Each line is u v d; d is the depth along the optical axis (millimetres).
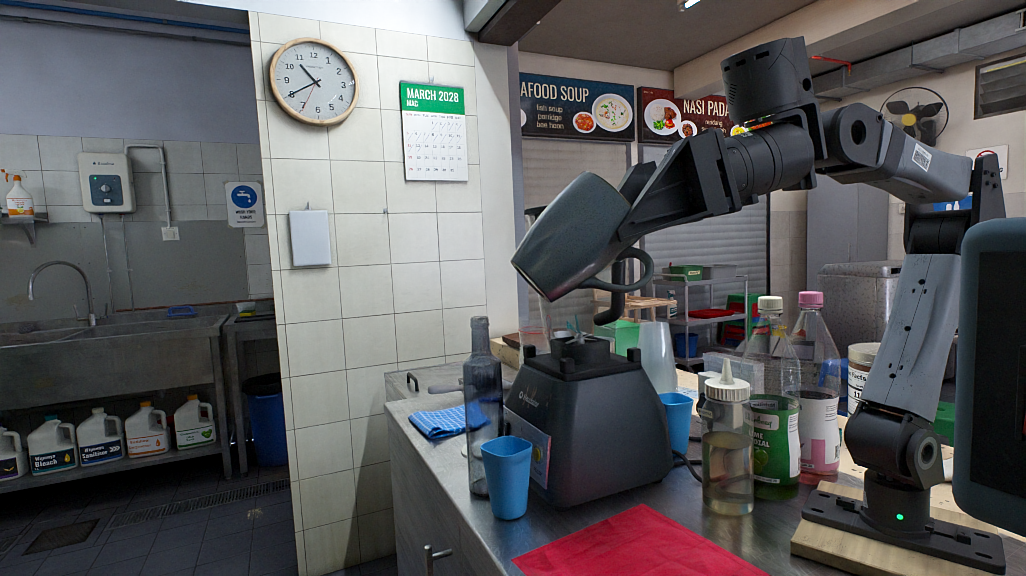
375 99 1933
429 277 2070
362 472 2007
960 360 215
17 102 2832
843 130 482
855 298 4071
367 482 2018
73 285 2991
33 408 2874
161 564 2083
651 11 3497
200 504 2600
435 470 871
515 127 2259
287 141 1814
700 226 5059
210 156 3242
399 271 2016
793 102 452
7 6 2789
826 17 3394
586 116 4333
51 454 2549
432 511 911
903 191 578
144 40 3058
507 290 2224
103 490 2784
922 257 609
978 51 4026
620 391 748
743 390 676
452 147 2060
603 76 4462
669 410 862
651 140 4647
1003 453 201
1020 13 3657
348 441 1975
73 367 2493
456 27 2049
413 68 1987
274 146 1797
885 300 3844
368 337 1981
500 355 2091
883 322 3864
